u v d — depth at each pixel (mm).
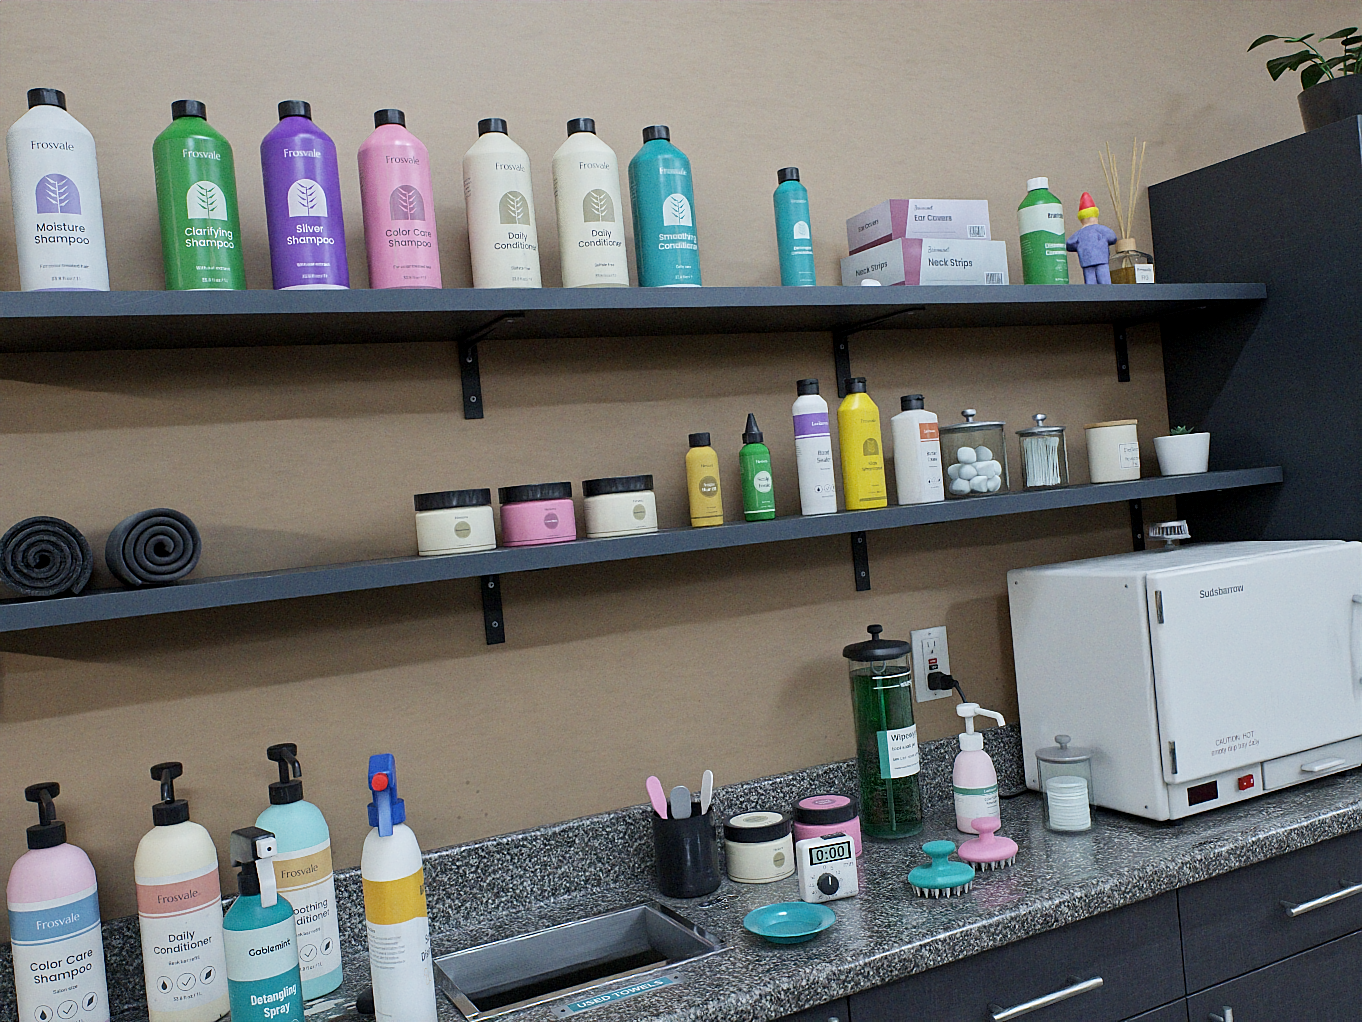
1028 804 1863
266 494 1484
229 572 1462
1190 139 2234
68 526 1192
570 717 1652
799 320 1708
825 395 1855
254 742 1468
